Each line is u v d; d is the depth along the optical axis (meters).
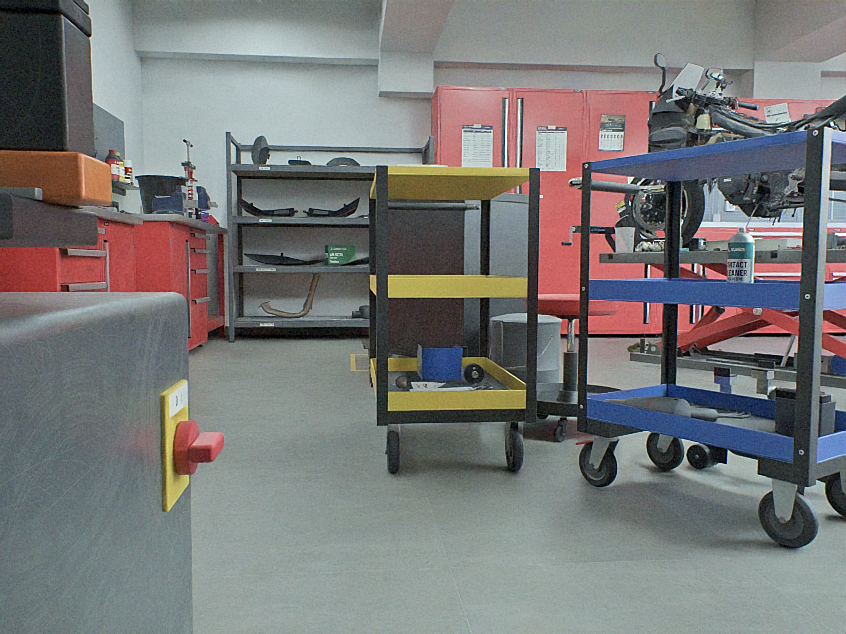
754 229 6.184
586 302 1.960
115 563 0.491
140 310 0.553
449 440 2.542
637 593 1.365
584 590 1.376
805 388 1.503
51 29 0.387
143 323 0.557
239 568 1.471
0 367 0.331
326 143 6.253
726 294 1.638
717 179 4.217
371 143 6.290
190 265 4.903
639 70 6.399
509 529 1.689
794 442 1.526
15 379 0.345
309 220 5.717
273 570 1.461
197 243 5.129
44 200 0.403
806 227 1.489
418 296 2.051
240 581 1.411
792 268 6.243
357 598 1.339
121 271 3.618
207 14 5.902
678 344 4.509
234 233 6.233
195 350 5.188
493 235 3.337
